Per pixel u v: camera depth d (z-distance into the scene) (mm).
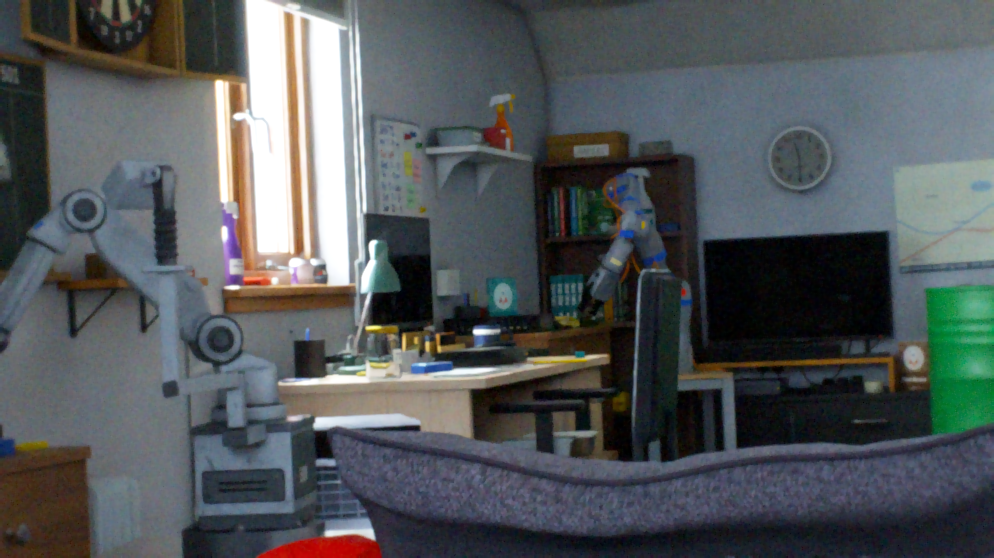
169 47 4700
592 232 8197
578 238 8055
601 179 8259
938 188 7910
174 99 4858
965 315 6805
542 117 8267
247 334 5222
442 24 6988
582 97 8301
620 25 8032
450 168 6832
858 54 7986
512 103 7828
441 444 2039
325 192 5985
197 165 4969
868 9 7783
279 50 5911
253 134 5504
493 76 7584
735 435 6973
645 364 4883
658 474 1957
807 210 8052
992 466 1814
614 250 6829
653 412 4893
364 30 6204
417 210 6584
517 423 5611
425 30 6799
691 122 8178
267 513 3215
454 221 7021
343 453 2014
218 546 3210
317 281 5802
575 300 8084
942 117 7906
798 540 1916
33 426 4133
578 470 2012
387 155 6318
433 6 6897
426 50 6799
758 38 7989
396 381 4768
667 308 4991
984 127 7863
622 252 6823
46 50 4226
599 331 7287
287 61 5935
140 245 3240
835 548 1915
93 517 3779
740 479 1903
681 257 8171
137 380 4600
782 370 8032
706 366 7765
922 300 7931
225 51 4855
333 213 5979
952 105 7895
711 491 1903
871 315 7777
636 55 8159
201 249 4970
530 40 8135
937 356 6934
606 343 7418
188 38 4738
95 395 4400
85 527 3504
